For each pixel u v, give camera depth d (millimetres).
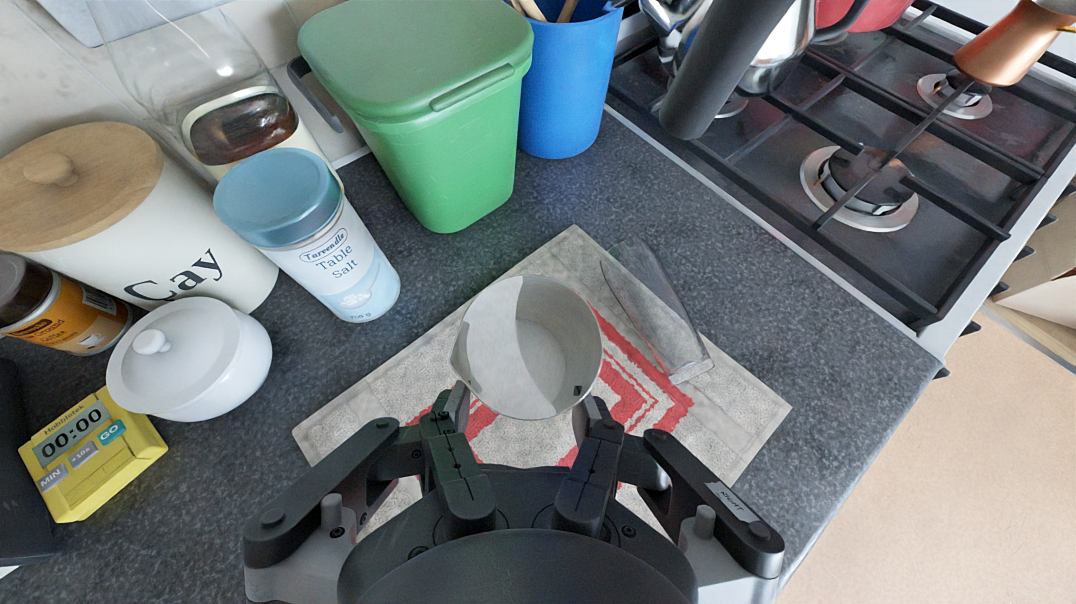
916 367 350
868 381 343
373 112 246
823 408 332
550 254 396
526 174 452
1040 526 1079
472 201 383
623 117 512
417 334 358
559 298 201
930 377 347
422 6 296
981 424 1205
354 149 456
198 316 288
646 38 573
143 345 256
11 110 265
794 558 281
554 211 427
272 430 317
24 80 259
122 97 296
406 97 246
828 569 1026
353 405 323
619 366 342
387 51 268
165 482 298
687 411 325
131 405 261
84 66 272
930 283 408
